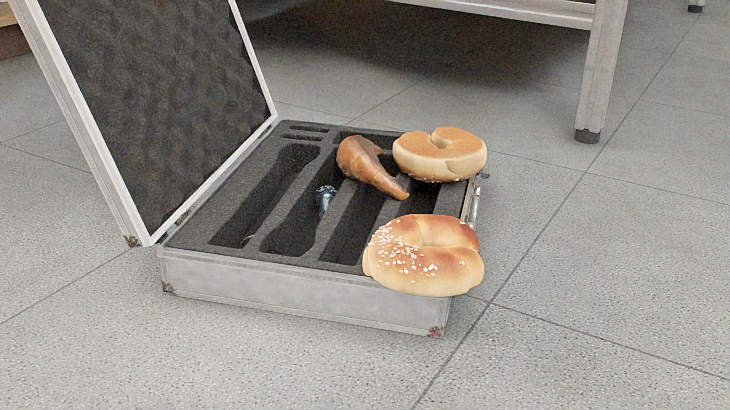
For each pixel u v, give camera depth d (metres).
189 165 0.867
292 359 0.680
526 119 1.280
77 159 1.070
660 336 0.729
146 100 0.796
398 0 1.257
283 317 0.738
